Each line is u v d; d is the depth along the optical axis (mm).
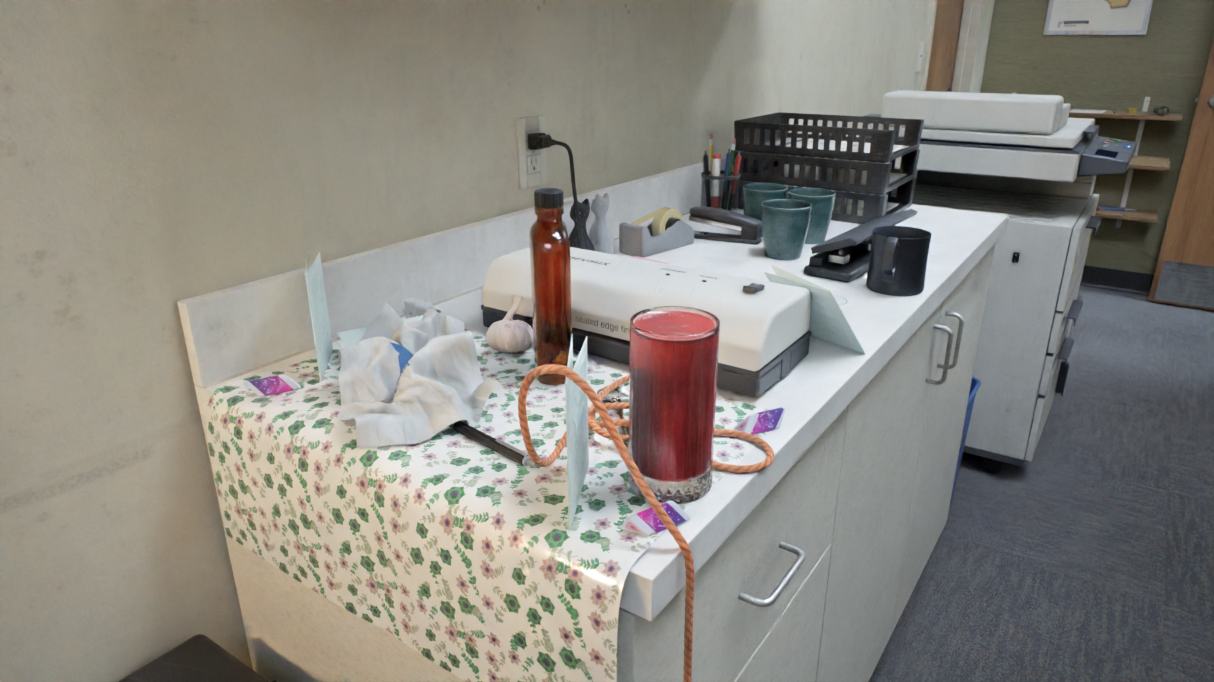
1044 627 1812
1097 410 2858
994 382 2321
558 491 680
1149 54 3836
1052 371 2308
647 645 625
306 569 828
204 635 932
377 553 747
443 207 1173
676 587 610
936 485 1741
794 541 909
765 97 2030
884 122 1792
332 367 939
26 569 797
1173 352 3376
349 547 767
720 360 856
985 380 2334
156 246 840
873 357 979
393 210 1095
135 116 797
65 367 790
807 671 1087
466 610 681
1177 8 3726
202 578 963
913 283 1181
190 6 820
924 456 1534
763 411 783
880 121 1796
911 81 3130
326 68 965
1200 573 1992
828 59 2342
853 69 2540
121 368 835
